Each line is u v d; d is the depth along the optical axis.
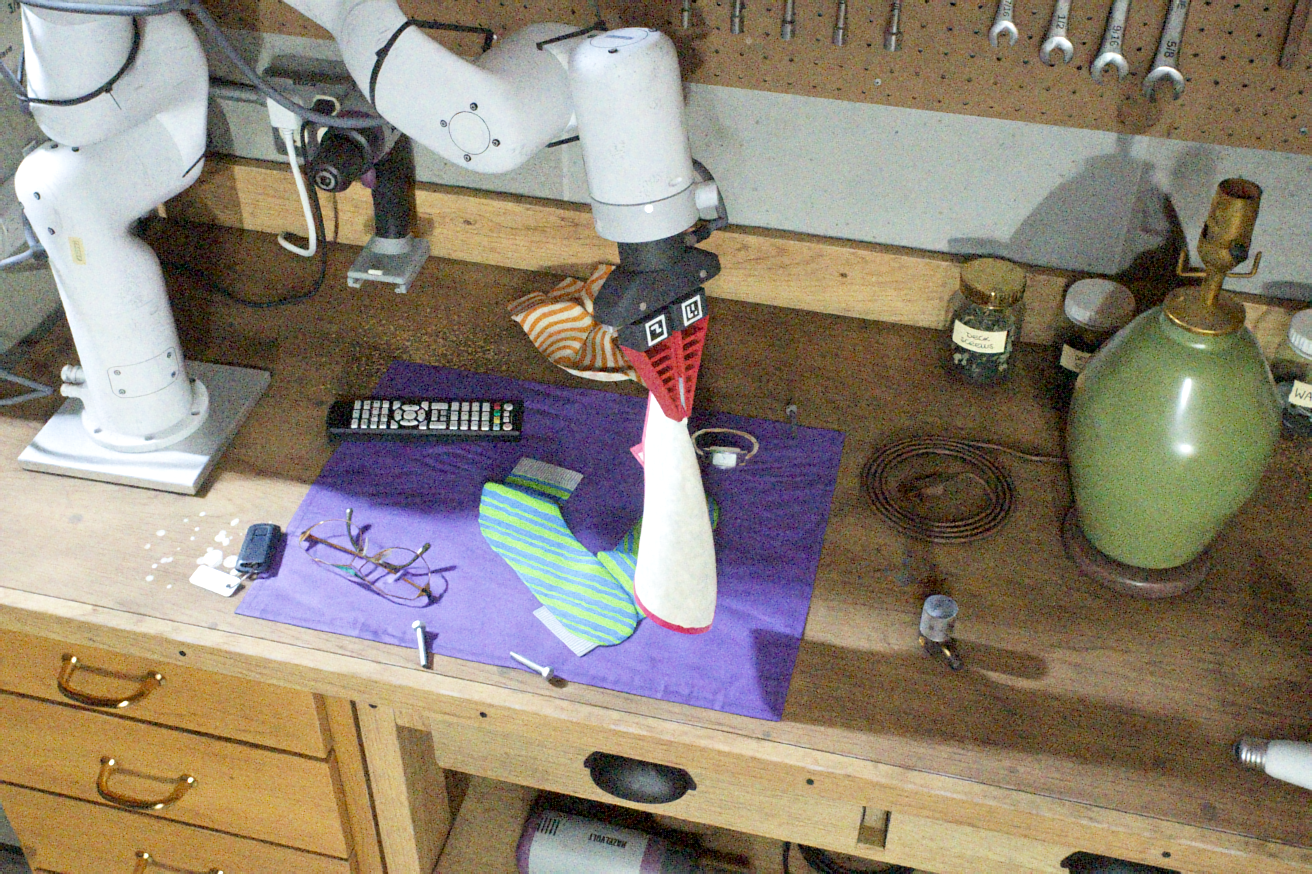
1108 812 1.161
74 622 1.321
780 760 1.199
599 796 1.359
